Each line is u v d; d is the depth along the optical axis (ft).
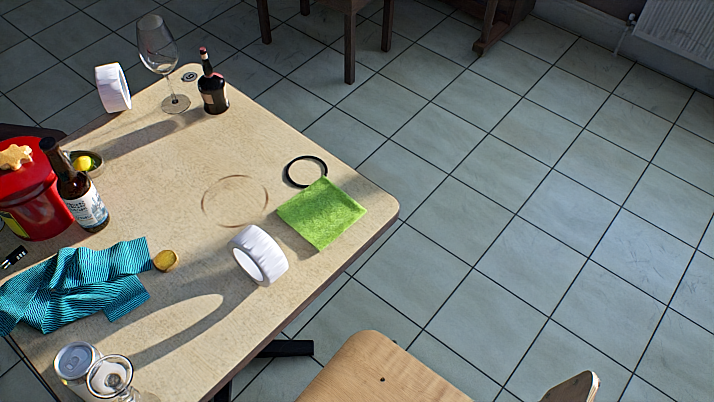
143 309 3.174
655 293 6.028
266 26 8.324
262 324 3.133
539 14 9.166
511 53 8.559
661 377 5.445
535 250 6.350
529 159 7.208
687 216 6.687
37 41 8.584
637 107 7.871
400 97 7.887
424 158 7.184
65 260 3.293
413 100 7.854
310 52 8.476
